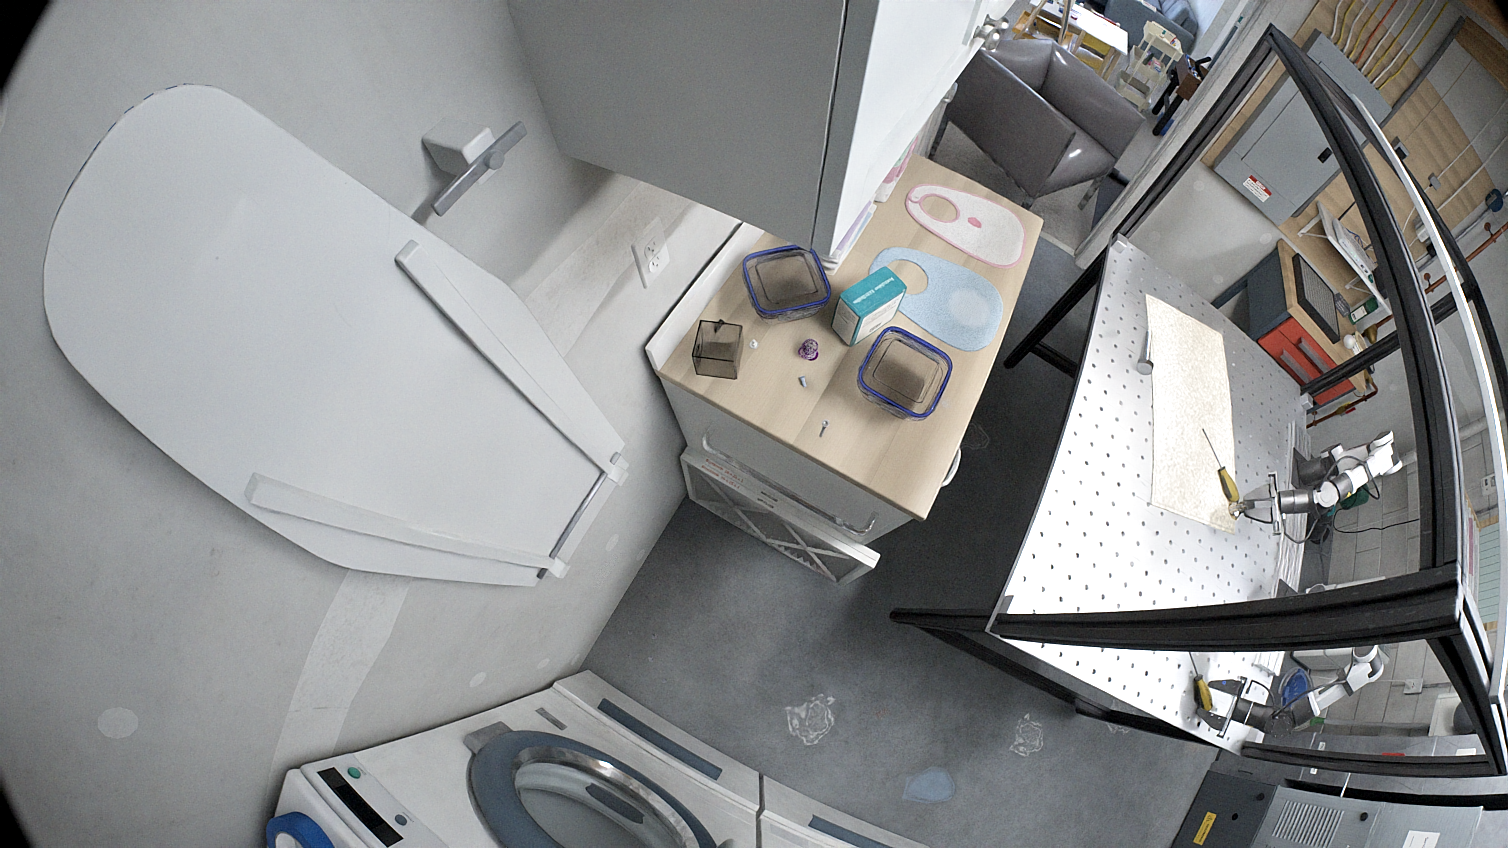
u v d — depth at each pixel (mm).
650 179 431
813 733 1536
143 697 158
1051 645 857
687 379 942
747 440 1051
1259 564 906
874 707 1568
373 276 279
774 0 217
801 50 242
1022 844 1381
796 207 374
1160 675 829
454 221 382
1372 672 443
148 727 157
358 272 264
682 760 1232
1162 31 2231
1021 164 1876
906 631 1654
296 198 188
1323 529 1431
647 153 397
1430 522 138
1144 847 1327
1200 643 367
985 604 1686
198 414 176
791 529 1438
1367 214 247
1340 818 595
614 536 1278
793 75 262
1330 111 297
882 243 1061
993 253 1065
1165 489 960
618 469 922
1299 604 255
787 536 1569
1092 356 1064
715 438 1182
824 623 1658
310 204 200
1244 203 1323
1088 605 882
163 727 177
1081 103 1823
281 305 214
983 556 1742
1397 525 1258
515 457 602
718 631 1639
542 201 476
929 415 935
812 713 1559
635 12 258
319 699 424
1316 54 597
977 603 1687
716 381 942
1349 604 201
